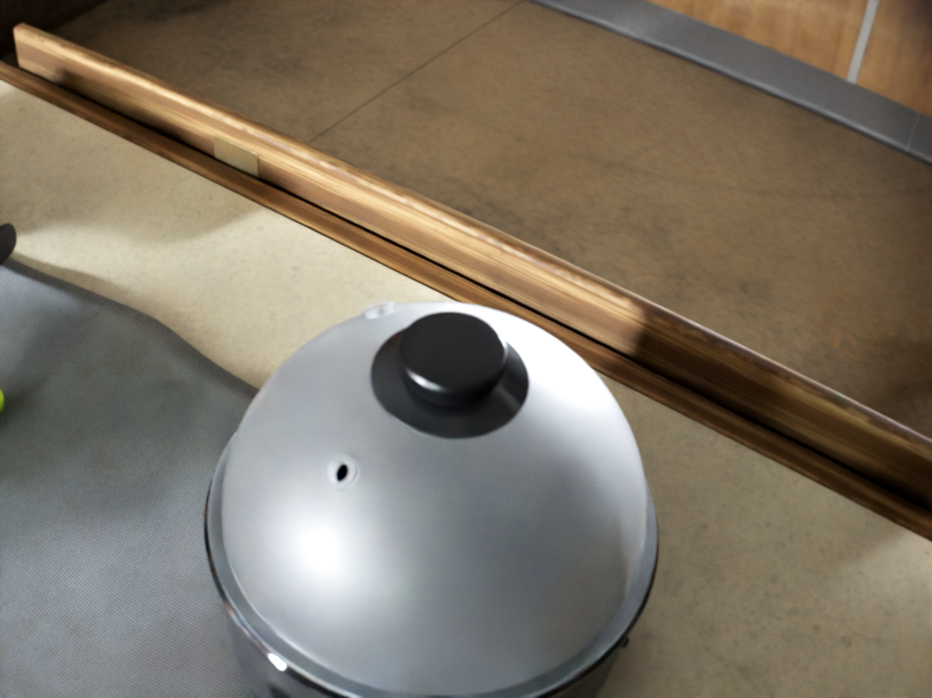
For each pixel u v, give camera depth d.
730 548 0.557
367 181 0.692
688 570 0.546
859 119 2.226
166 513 0.547
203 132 0.754
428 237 0.689
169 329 0.634
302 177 0.723
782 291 1.854
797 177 2.095
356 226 0.721
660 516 0.569
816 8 2.133
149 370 0.612
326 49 2.301
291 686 0.412
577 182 2.023
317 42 2.320
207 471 0.567
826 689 0.500
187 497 0.555
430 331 0.385
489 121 2.143
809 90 2.257
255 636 0.406
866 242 1.970
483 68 2.283
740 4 2.229
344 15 2.411
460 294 0.676
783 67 2.260
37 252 0.679
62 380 0.604
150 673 0.483
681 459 0.597
